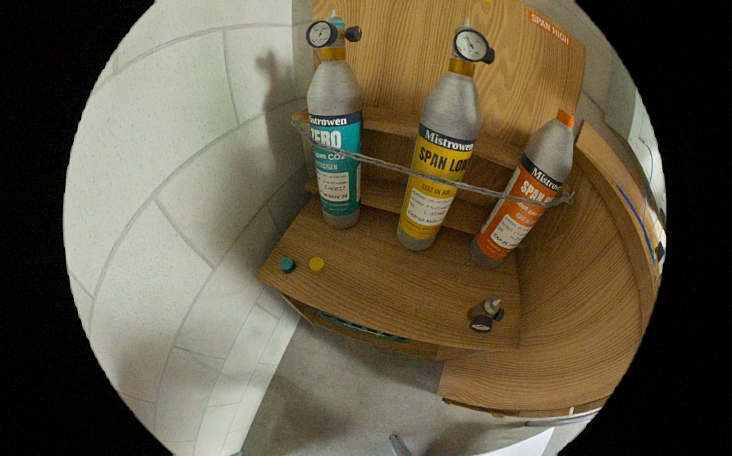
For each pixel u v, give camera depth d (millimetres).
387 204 414
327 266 377
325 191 363
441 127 211
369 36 240
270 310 530
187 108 156
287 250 397
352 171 336
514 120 258
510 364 275
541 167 188
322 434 405
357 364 658
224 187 288
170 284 186
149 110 93
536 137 186
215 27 109
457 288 346
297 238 421
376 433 422
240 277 378
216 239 293
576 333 131
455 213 403
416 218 337
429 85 283
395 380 606
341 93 226
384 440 393
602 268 120
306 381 584
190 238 230
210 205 265
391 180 475
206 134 212
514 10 90
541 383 143
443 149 229
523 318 318
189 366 191
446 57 230
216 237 292
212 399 222
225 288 330
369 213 481
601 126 129
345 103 238
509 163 248
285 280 349
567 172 161
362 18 212
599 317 90
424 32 207
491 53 133
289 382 569
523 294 358
